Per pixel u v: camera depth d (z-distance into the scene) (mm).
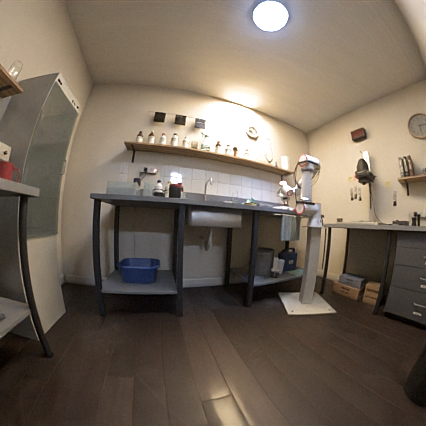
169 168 1599
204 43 938
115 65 1045
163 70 1254
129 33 711
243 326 1000
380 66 638
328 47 728
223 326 998
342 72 942
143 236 1533
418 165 798
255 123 1956
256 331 935
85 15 374
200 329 949
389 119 996
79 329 675
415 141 774
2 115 306
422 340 365
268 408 366
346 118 1565
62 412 172
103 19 484
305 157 1168
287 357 659
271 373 561
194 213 1181
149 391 423
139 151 1489
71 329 645
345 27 463
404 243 734
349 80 1001
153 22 655
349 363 496
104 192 1384
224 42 922
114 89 1321
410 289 627
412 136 792
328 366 526
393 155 1058
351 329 778
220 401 416
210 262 1777
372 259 1340
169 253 1625
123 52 907
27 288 377
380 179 1256
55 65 532
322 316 1028
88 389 328
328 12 401
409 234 699
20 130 391
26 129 407
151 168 1508
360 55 651
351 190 1652
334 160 1876
